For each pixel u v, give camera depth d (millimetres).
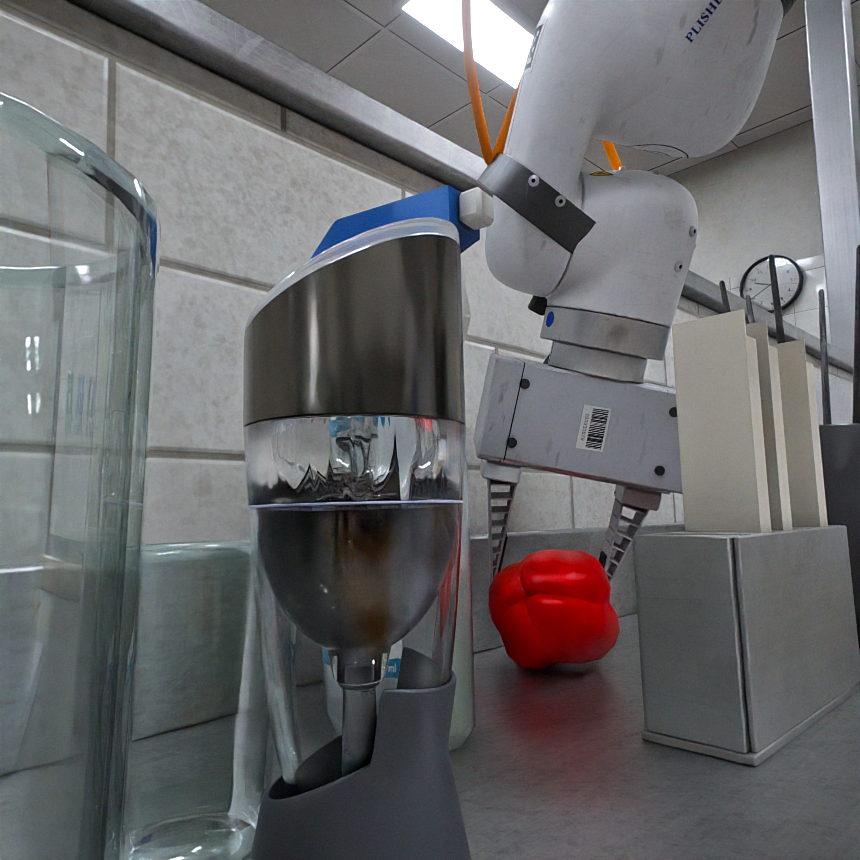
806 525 366
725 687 265
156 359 349
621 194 382
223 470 369
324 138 443
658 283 390
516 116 381
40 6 327
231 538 369
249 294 391
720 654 267
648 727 286
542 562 395
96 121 339
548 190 367
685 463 326
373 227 317
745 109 366
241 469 377
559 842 202
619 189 383
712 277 3792
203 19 371
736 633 264
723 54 344
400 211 309
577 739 290
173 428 351
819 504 364
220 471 368
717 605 269
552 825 213
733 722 263
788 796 232
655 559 288
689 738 274
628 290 388
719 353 318
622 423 412
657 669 285
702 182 3869
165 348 353
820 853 195
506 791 239
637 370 412
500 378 409
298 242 419
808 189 3481
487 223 300
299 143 428
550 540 541
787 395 376
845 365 1272
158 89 364
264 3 2609
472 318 532
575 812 222
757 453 307
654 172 395
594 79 345
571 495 607
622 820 215
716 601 270
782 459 330
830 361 1232
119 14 348
